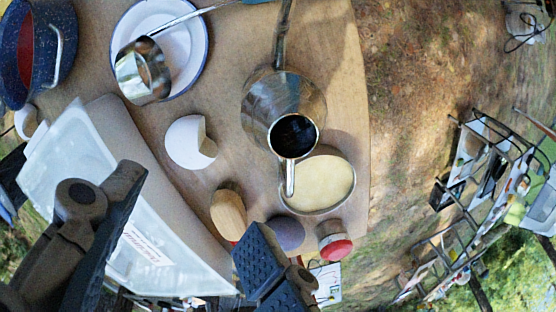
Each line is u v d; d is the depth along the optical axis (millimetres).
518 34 477
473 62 882
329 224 342
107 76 177
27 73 105
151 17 148
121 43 151
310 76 210
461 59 887
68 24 105
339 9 164
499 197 739
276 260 76
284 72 141
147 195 212
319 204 300
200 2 151
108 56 163
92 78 173
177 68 188
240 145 254
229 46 184
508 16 485
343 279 2589
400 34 842
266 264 78
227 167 272
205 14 160
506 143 756
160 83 188
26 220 1551
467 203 1965
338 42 187
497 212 779
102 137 152
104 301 2678
